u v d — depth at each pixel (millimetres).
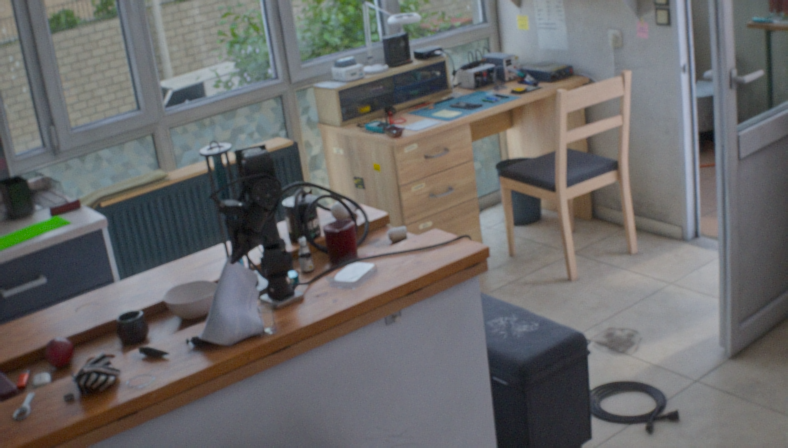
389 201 4425
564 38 4947
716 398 3384
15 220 3391
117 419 2171
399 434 2723
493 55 5007
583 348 3052
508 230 4781
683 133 4518
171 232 4215
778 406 3268
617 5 4597
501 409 3066
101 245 3296
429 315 2701
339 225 2878
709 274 4326
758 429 3164
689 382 3513
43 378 2356
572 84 4798
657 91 4567
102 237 3293
